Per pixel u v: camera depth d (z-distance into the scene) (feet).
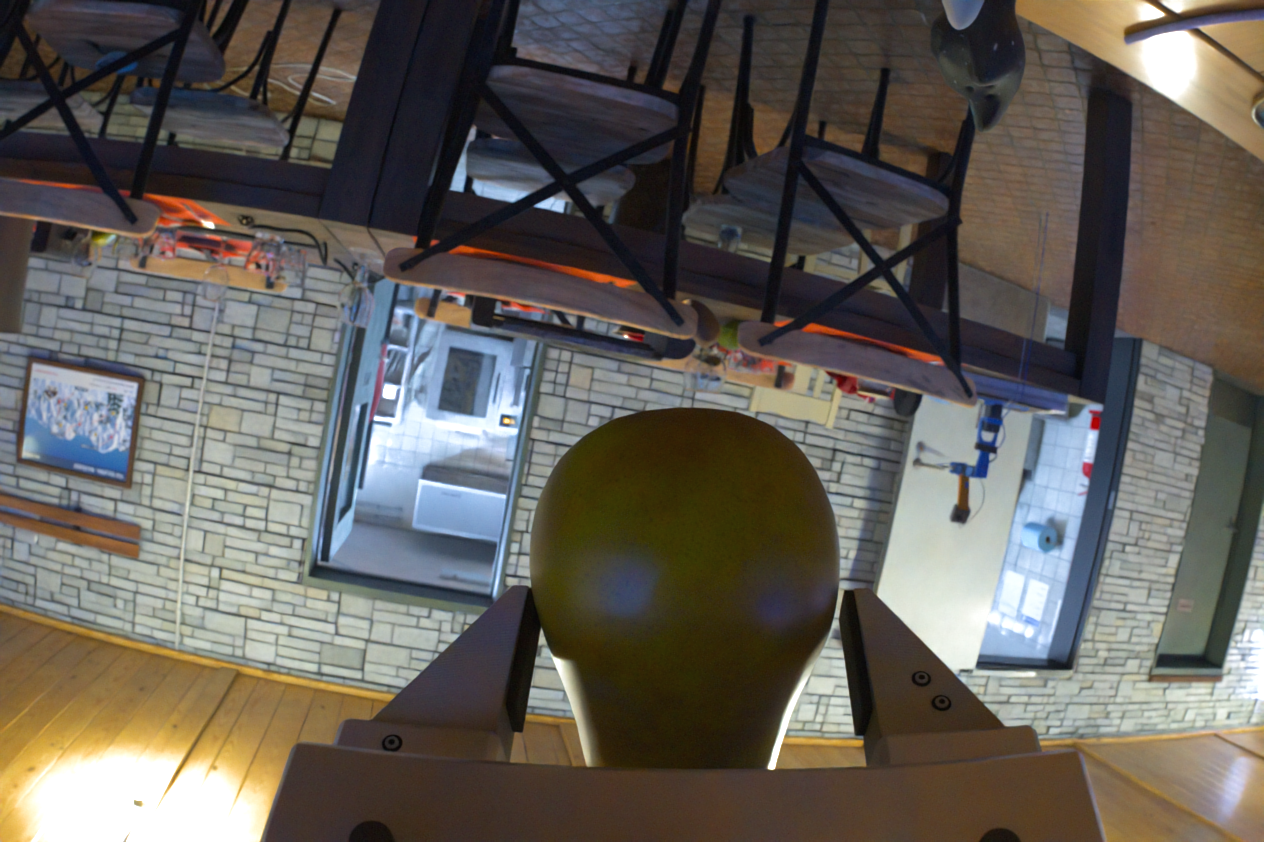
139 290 10.662
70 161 4.102
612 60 7.656
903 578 13.031
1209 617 16.704
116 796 7.088
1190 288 10.204
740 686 0.467
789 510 0.474
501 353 25.056
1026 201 8.955
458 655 0.492
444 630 12.114
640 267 4.483
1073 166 7.428
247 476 11.319
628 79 7.711
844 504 13.359
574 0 6.386
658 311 4.489
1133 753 14.669
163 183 4.190
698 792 0.342
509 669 0.483
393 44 4.415
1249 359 13.243
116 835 6.247
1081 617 14.928
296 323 11.327
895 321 5.396
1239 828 10.774
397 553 23.939
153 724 8.929
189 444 11.024
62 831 6.089
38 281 10.187
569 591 0.475
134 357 10.748
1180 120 5.580
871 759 0.436
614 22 6.729
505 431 25.302
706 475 0.466
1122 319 13.494
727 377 8.538
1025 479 18.875
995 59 0.744
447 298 7.744
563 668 0.499
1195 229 7.898
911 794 0.333
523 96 4.816
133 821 6.594
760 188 5.966
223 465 11.244
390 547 24.484
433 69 4.507
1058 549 17.290
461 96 7.069
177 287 10.821
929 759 0.409
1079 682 14.998
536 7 6.629
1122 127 5.619
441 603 12.058
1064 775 0.331
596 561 0.464
